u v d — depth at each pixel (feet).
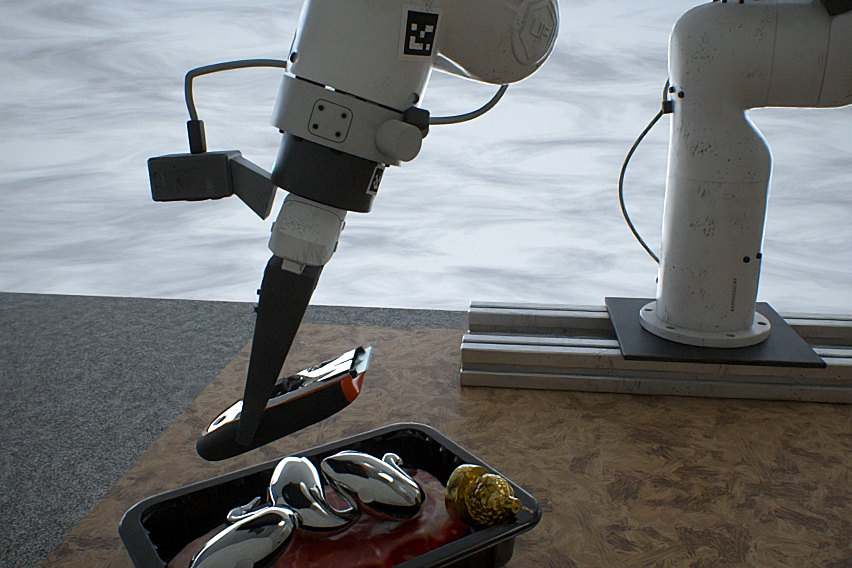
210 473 1.985
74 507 6.072
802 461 2.039
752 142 2.293
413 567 1.406
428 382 2.531
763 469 2.001
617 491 1.901
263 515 1.436
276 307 1.259
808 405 2.363
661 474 1.978
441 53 1.394
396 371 2.619
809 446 2.117
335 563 1.511
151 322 10.238
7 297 11.294
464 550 1.455
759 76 2.215
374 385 2.509
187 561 1.524
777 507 1.834
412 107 1.305
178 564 1.519
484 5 1.353
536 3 1.426
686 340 2.433
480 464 1.757
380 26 1.246
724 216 2.342
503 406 2.359
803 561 1.639
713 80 2.251
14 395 8.060
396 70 1.278
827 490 1.904
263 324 1.282
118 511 1.821
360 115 1.276
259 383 1.348
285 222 1.238
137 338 9.664
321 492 1.596
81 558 1.652
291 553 1.536
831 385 2.374
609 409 2.338
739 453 2.080
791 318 2.758
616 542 1.703
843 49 2.112
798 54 2.158
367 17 1.241
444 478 1.843
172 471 1.995
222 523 1.695
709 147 2.306
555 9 1.474
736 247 2.368
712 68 2.241
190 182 1.335
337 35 1.252
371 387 2.494
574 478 1.960
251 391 1.357
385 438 1.904
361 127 1.282
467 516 1.614
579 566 1.624
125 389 8.200
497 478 1.593
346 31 1.248
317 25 1.268
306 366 2.661
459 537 1.620
